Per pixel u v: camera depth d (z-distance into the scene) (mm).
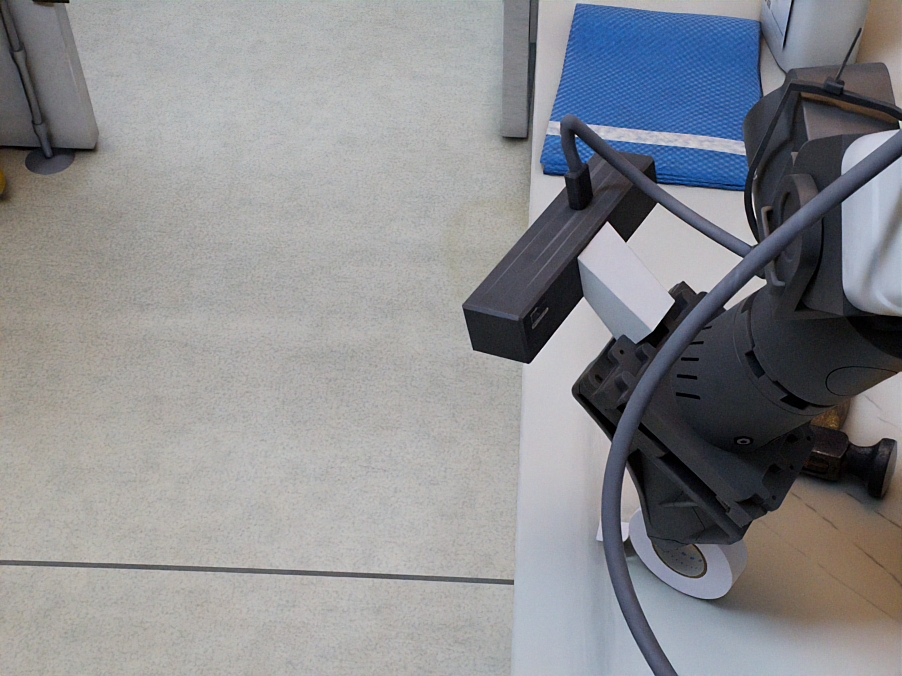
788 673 680
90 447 1974
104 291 2195
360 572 1814
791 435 622
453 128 2466
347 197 2342
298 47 2649
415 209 2316
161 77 2589
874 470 731
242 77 2585
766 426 576
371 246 2255
